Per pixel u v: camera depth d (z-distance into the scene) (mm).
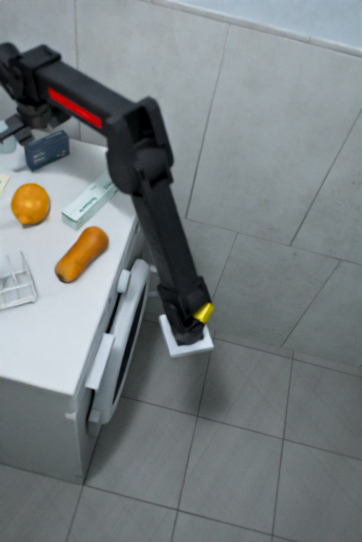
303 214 1393
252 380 1929
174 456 1752
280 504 1715
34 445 1349
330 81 1063
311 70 1053
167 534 1626
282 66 1059
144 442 1763
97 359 1085
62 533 1591
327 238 1449
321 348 1950
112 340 1111
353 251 1469
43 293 1055
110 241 1142
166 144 794
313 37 998
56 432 1197
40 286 1063
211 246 1593
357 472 1802
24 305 1036
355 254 1478
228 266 1658
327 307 1723
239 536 1650
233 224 1487
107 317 1131
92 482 1677
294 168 1270
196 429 1808
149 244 878
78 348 1004
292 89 1097
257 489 1731
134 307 1269
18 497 1627
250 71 1084
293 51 1028
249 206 1413
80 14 1064
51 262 1095
